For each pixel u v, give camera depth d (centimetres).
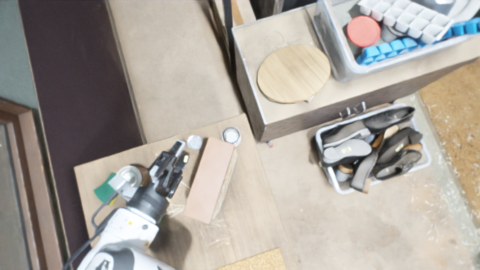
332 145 150.9
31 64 89.1
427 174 178.4
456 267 168.6
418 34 90.7
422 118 184.9
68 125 98.8
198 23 198.1
